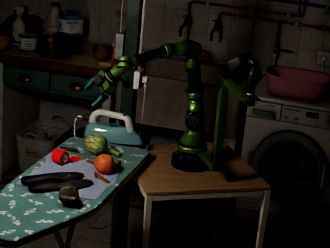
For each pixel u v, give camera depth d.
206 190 3.168
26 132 5.364
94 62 4.873
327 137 4.495
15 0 5.437
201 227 4.799
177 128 4.709
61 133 5.515
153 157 3.473
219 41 5.100
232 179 3.298
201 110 3.307
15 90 5.180
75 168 3.156
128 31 3.512
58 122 5.506
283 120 4.537
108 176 3.105
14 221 2.641
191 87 3.284
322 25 4.856
